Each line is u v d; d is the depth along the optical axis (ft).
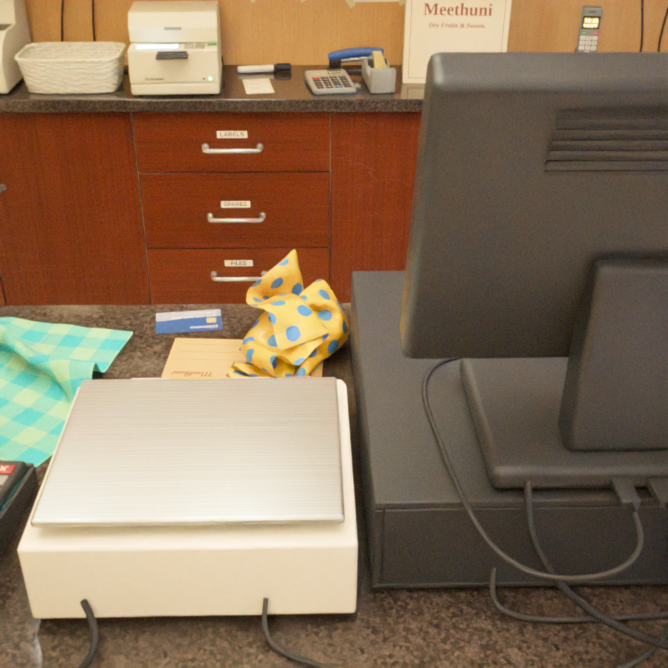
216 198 7.286
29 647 2.458
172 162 7.124
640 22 7.587
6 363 3.657
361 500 2.976
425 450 2.647
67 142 7.018
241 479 2.518
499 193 2.074
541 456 2.479
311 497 2.456
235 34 7.545
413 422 2.764
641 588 2.655
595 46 7.177
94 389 2.890
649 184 2.065
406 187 7.284
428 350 2.483
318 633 2.505
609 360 2.338
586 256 2.230
